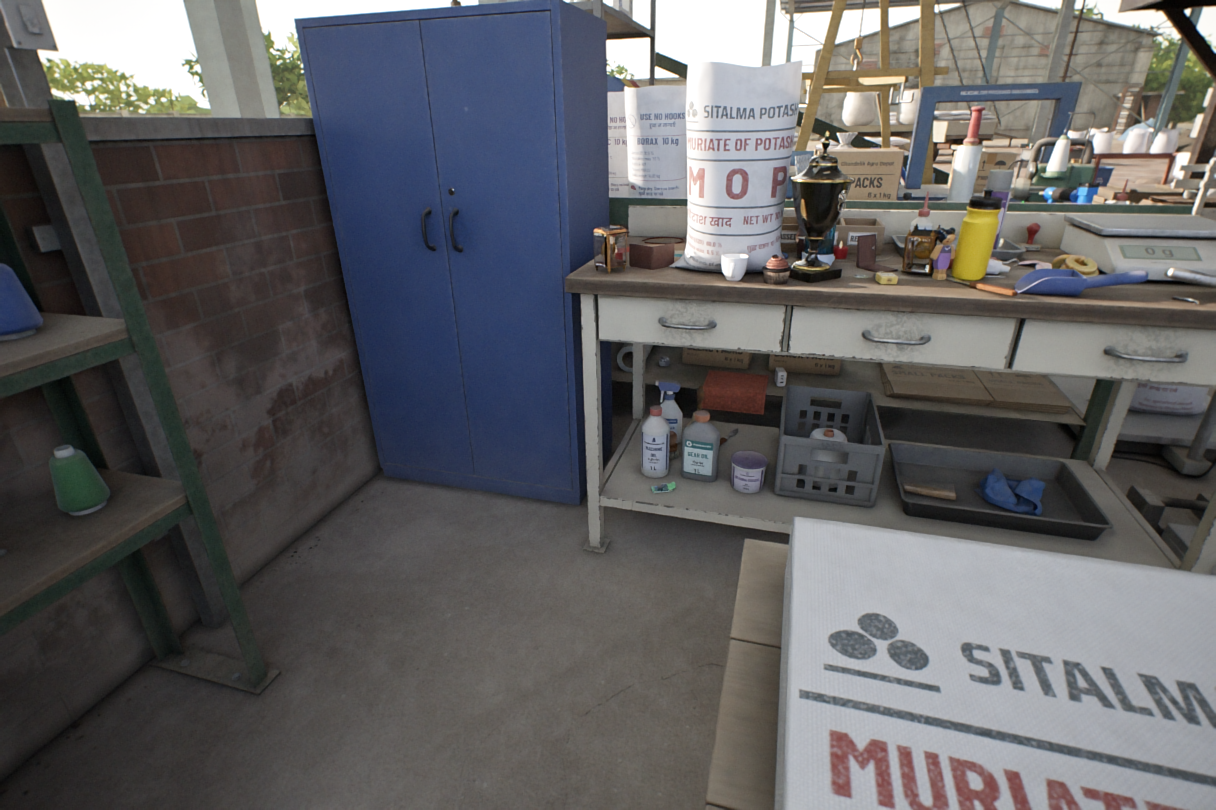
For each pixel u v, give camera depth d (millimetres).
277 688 1482
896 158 2296
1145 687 466
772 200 1485
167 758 1322
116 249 1071
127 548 1148
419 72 1710
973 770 409
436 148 1785
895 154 2292
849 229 1762
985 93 3678
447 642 1606
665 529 2036
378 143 1829
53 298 1277
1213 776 403
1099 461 1951
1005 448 2495
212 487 1690
